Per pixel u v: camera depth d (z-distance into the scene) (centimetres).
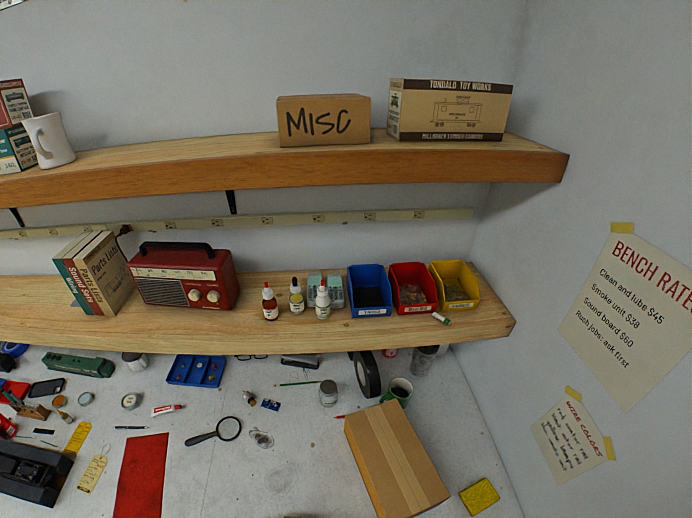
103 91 63.9
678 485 24.9
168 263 70.9
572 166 50.2
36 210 81.0
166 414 87.8
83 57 59.0
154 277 72.5
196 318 75.9
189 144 63.7
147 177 51.4
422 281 83.1
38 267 93.9
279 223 84.1
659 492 27.3
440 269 83.6
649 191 34.5
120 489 65.6
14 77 59.2
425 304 72.8
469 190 81.6
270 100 67.6
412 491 58.5
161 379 99.8
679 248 30.1
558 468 49.3
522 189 66.5
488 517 58.2
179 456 76.0
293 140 54.1
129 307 79.5
